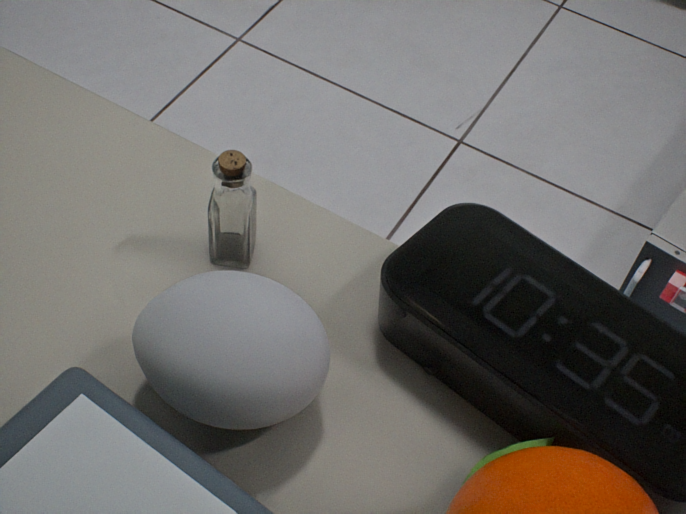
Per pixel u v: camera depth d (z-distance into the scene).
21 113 0.498
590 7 1.868
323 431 0.399
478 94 1.687
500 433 0.405
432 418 0.407
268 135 1.584
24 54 1.657
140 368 0.411
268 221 0.466
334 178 1.537
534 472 0.317
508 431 0.404
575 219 1.524
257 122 1.601
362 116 1.630
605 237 1.506
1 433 0.339
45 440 0.337
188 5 1.774
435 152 1.591
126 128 0.497
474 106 1.667
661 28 1.845
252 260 0.451
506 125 1.645
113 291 0.434
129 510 0.324
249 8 1.783
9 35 1.684
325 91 1.661
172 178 0.478
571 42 1.797
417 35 1.774
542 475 0.315
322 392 0.410
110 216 0.460
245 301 0.360
